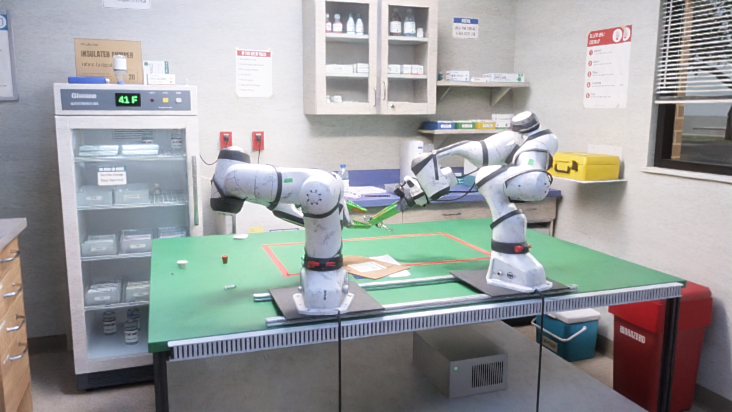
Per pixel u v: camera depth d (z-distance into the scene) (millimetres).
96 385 2914
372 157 3879
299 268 2259
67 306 3397
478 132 3813
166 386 1582
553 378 2594
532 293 1899
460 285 2050
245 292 1962
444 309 1812
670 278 2145
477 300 1864
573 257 2444
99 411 2746
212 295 1929
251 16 3489
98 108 2704
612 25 3230
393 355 2829
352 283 1977
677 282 2113
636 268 2278
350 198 3274
